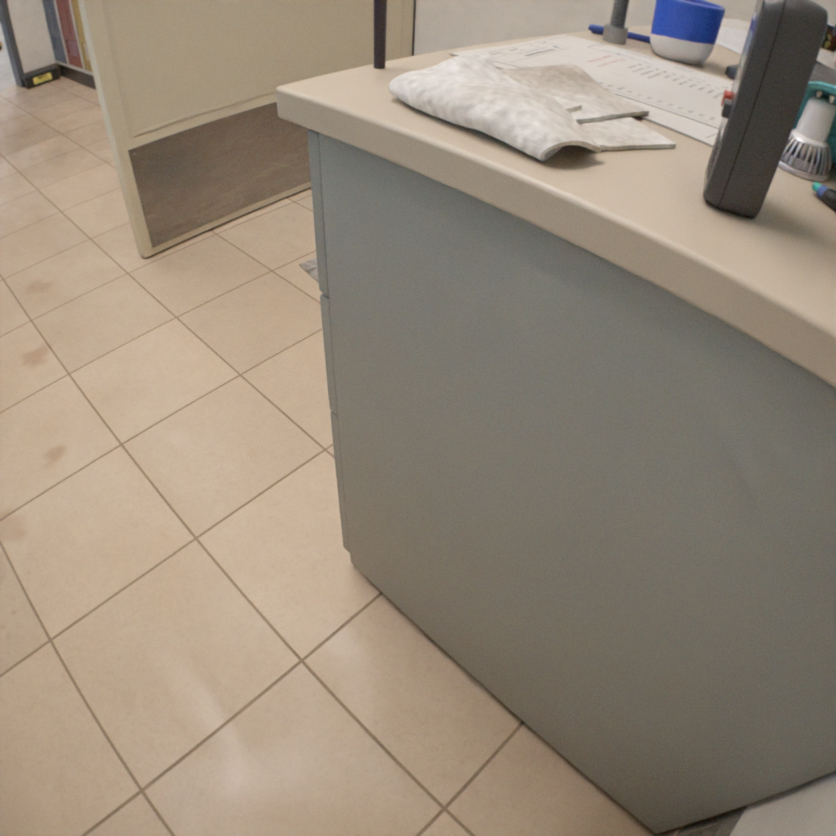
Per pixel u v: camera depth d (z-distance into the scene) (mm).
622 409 375
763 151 274
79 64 2822
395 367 547
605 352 361
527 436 461
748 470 325
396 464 649
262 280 1535
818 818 364
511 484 510
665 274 292
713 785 518
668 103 449
